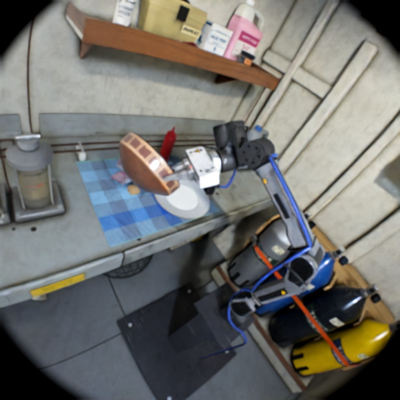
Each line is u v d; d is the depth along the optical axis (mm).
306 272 440
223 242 1633
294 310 1090
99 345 911
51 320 895
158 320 1091
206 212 928
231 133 489
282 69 1208
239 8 884
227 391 963
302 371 1029
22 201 580
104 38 498
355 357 799
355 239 1098
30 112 791
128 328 1007
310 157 1219
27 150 509
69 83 806
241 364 1088
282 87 1222
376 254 1022
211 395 926
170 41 601
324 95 1065
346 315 833
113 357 899
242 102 1506
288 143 1307
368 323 826
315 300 987
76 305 990
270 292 544
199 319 781
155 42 580
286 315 1125
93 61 798
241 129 500
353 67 914
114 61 847
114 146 1034
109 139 1057
